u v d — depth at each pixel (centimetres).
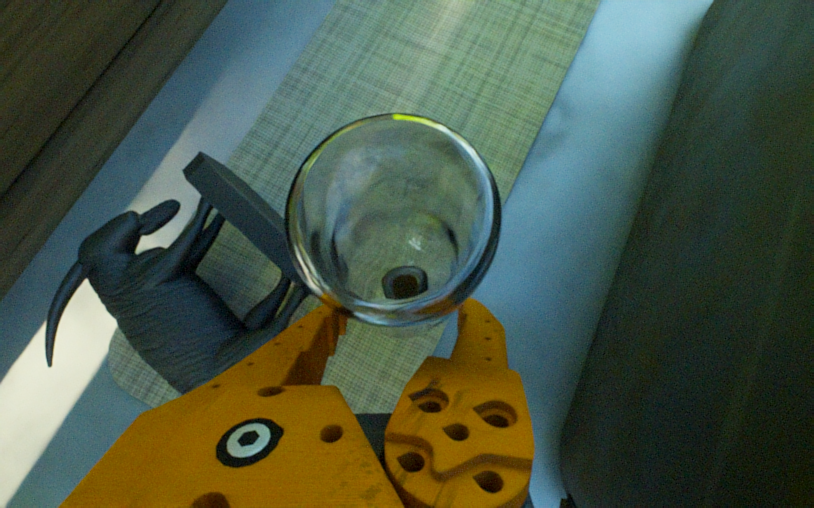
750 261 7.7
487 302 16.4
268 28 19.7
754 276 7.4
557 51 19.1
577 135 18.3
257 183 17.4
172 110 18.6
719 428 6.7
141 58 19.4
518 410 5.5
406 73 18.8
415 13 19.6
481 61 19.0
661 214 13.7
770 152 8.6
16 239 17.2
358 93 18.5
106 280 13.4
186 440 5.6
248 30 19.7
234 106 18.6
